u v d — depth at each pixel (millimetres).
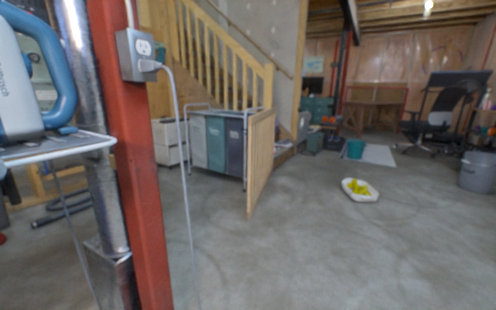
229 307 939
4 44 302
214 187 2084
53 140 349
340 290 1032
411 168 2745
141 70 452
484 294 1028
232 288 1029
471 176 2111
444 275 1131
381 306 959
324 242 1358
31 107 329
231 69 3342
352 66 5818
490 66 3592
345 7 3086
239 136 1922
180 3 2381
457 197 1996
